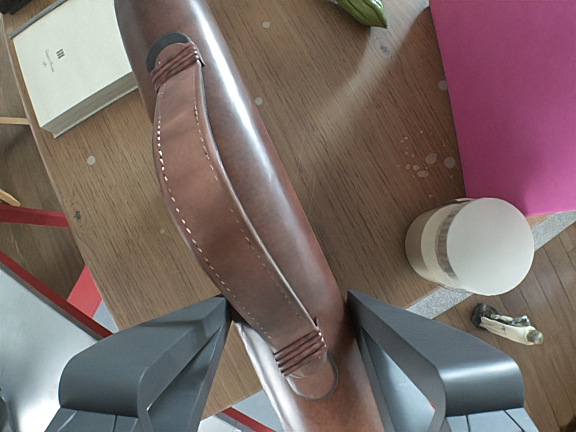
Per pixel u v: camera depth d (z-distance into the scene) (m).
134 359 0.070
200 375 0.105
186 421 0.091
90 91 0.308
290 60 0.337
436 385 0.067
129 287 0.316
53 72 0.311
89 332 0.354
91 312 0.883
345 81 0.334
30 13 0.348
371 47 0.338
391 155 0.326
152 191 0.325
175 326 0.093
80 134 0.332
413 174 0.324
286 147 0.328
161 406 0.095
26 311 0.350
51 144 0.331
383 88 0.333
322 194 0.323
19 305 0.351
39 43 0.315
